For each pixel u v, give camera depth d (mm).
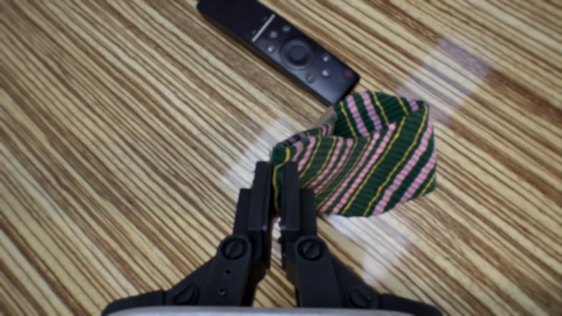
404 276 253
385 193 257
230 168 291
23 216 317
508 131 259
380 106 273
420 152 247
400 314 85
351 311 86
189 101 309
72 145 321
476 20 278
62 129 326
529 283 239
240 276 107
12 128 336
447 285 248
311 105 289
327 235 268
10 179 326
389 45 286
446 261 250
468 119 265
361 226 265
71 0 352
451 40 278
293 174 139
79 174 314
